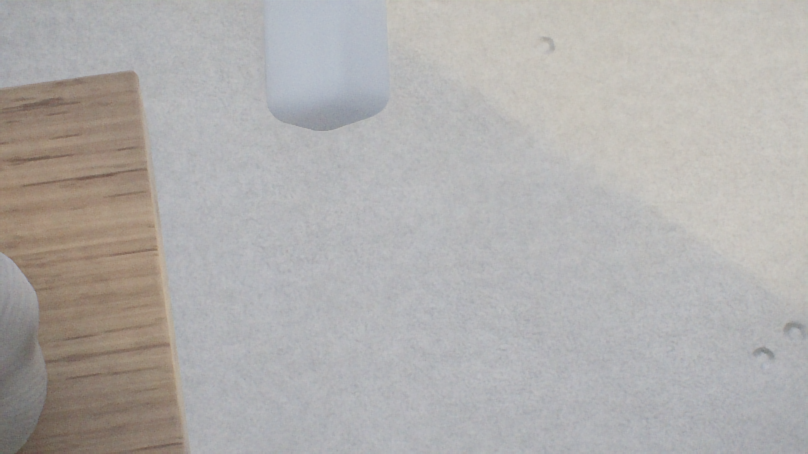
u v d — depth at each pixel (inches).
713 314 53.35
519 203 54.56
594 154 55.13
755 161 55.06
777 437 52.06
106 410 17.85
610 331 53.16
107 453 17.70
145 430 17.78
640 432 52.10
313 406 52.35
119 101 19.02
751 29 56.62
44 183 18.70
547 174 54.89
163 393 17.92
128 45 56.38
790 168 54.98
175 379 18.00
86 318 18.19
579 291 53.59
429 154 55.12
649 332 53.15
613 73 56.08
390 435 52.05
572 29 56.61
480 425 52.16
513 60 56.23
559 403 52.39
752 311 53.38
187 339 53.05
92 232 18.51
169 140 55.26
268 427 52.13
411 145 55.22
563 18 56.74
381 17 11.11
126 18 56.71
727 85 55.95
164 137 55.29
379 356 52.88
